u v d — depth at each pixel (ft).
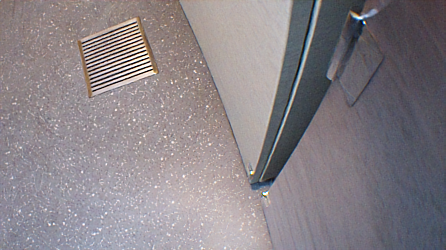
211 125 2.669
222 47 1.442
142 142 2.837
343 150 0.542
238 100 1.516
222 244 2.323
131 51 3.167
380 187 0.401
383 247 0.399
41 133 3.225
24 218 2.986
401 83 0.289
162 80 2.961
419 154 0.273
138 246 2.550
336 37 0.607
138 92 3.006
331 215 0.683
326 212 0.720
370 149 0.421
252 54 0.929
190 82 2.859
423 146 0.262
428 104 0.238
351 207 0.543
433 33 0.197
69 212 2.855
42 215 2.934
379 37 0.312
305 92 0.847
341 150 0.552
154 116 2.876
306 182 0.867
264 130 1.115
